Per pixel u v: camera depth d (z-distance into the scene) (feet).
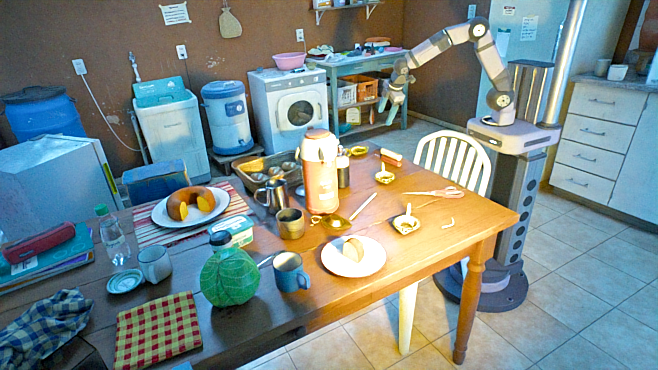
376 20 13.220
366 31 13.210
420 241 3.522
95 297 3.195
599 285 5.997
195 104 9.606
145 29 10.020
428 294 6.162
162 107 9.221
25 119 8.299
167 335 2.715
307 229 3.875
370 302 3.464
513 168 5.254
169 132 9.575
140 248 3.794
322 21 12.295
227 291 2.723
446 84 12.736
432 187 4.447
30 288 3.378
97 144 6.476
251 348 2.955
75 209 6.237
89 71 9.798
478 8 10.784
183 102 9.411
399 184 4.588
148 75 10.506
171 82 10.452
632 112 6.623
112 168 11.040
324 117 11.469
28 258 3.540
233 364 2.932
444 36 4.469
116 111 10.485
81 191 6.301
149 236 3.985
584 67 7.629
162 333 2.734
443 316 5.719
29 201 5.546
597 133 7.109
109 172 6.774
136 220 4.320
